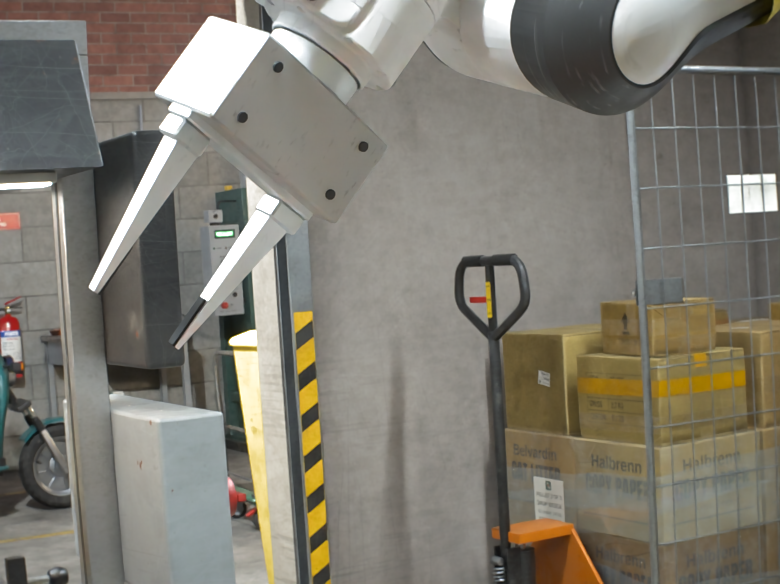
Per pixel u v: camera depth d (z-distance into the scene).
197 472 1.455
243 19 4.211
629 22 0.745
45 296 9.052
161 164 0.746
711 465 3.841
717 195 5.020
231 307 9.032
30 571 5.832
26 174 1.381
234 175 9.734
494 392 3.934
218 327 9.666
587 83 0.760
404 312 4.357
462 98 4.471
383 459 4.316
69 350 1.550
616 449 3.905
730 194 3.461
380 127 4.319
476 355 4.489
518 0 0.771
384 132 4.326
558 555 4.050
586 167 4.718
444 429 4.427
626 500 3.880
